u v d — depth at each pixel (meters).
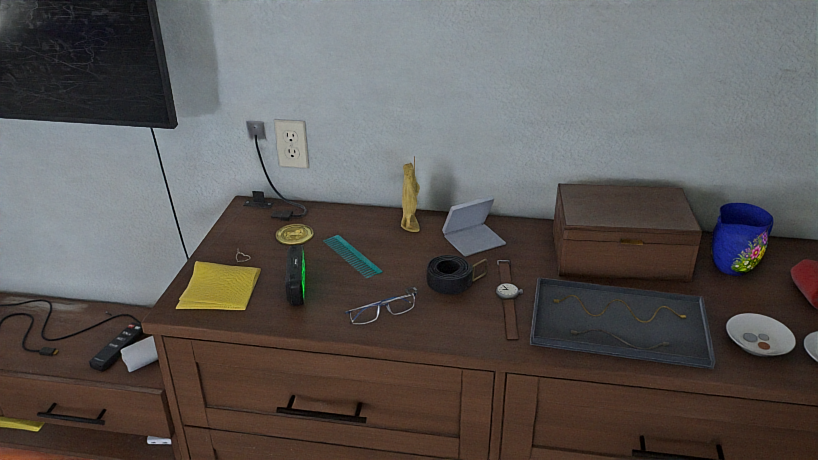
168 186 1.780
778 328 1.287
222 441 1.501
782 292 1.405
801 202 1.530
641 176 1.560
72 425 1.811
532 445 1.366
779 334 1.280
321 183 1.703
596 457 1.347
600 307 1.365
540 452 1.365
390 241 1.573
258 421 1.452
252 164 1.708
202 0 1.526
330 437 1.440
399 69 1.530
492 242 1.558
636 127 1.507
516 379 1.284
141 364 1.754
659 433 1.303
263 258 1.524
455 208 1.520
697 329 1.308
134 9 1.440
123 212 1.844
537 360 1.252
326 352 1.311
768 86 1.421
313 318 1.355
